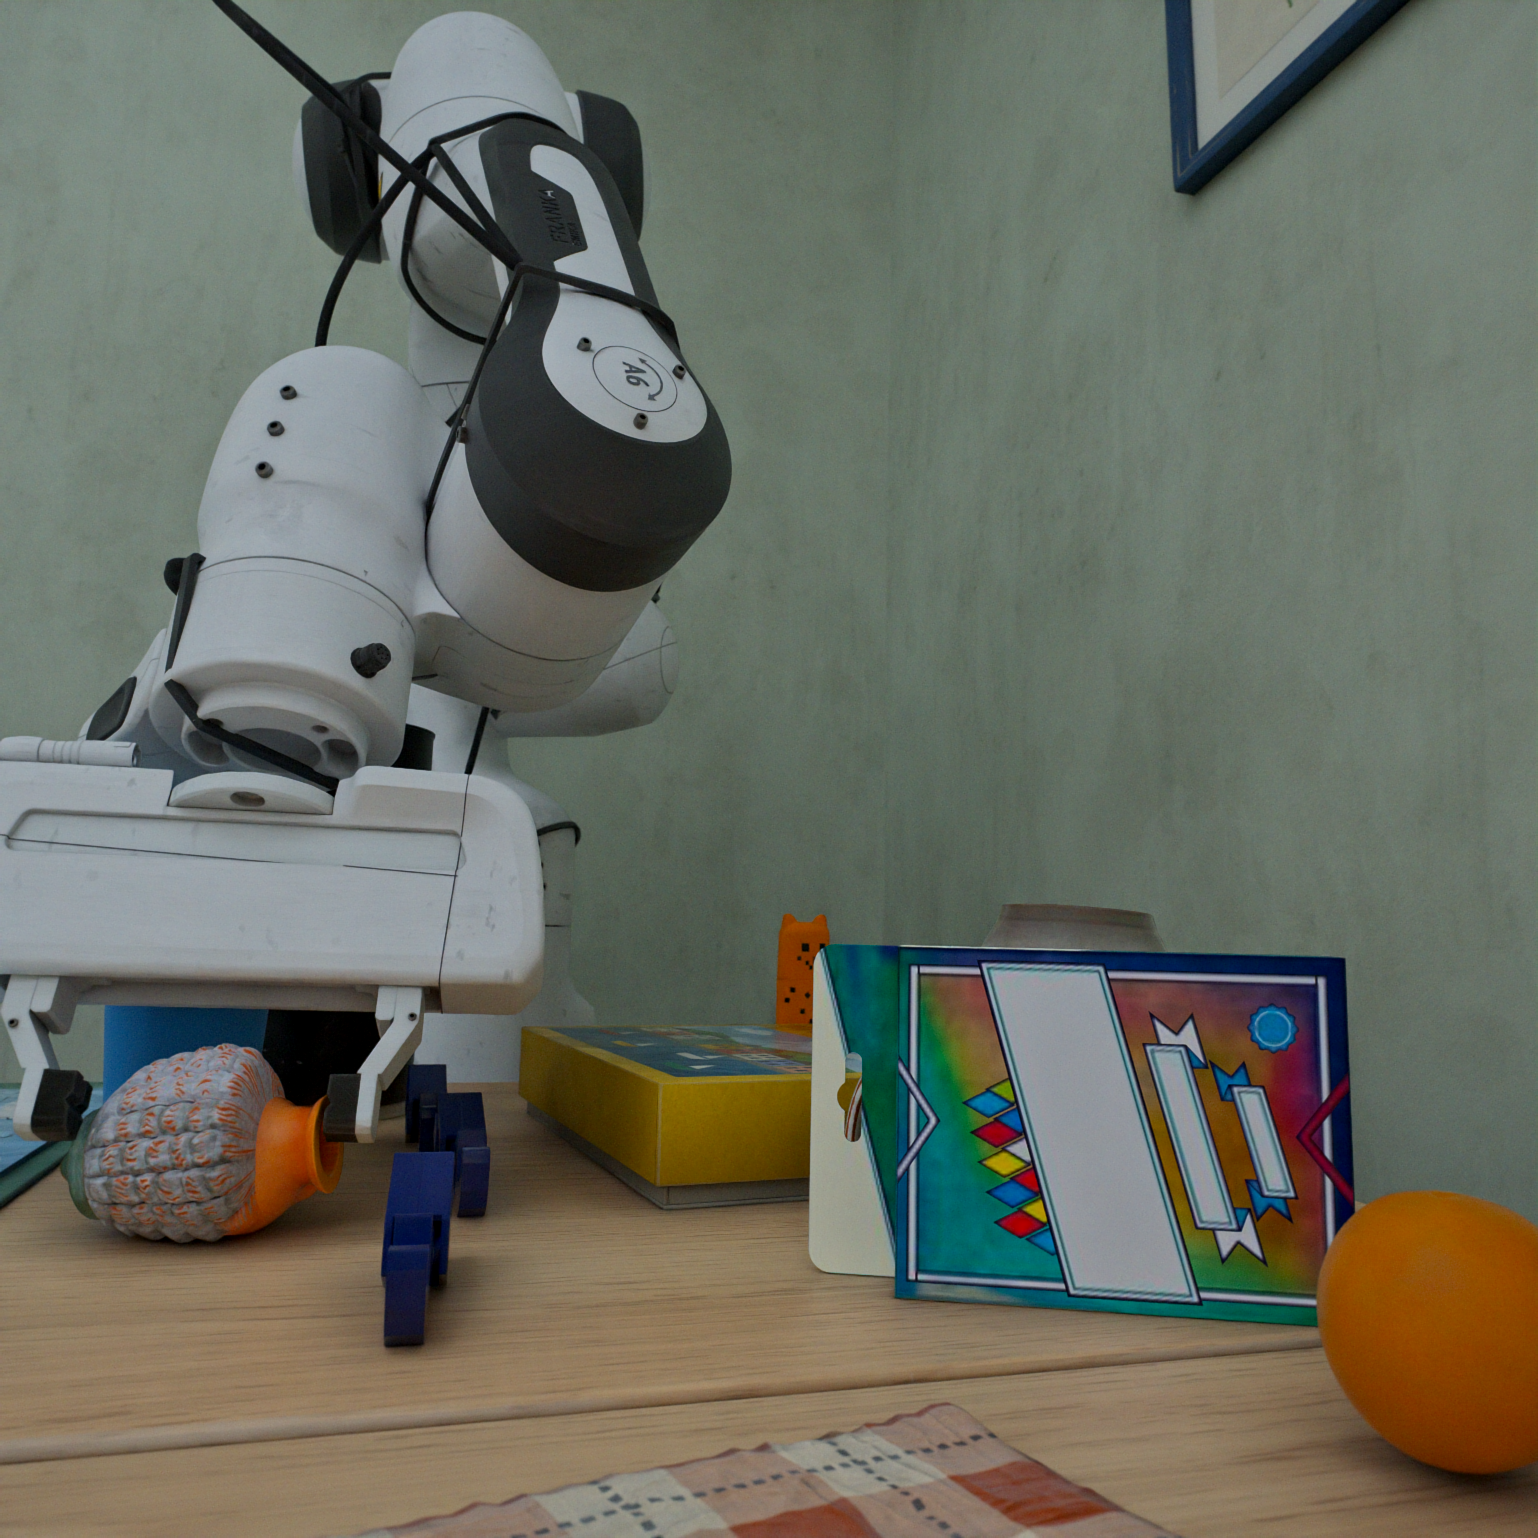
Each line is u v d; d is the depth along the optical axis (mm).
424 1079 561
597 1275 351
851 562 1344
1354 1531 214
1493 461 596
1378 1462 243
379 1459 233
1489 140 610
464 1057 821
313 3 1246
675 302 1321
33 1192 438
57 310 1142
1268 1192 326
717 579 1297
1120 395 921
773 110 1383
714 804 1267
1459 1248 228
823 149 1396
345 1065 602
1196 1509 221
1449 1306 223
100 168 1168
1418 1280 227
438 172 575
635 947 1225
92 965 382
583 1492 215
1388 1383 227
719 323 1333
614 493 434
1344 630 685
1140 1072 334
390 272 1236
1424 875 621
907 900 1246
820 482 1345
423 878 416
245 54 1220
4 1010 376
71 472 1128
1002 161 1139
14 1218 401
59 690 1104
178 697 426
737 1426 253
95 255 1157
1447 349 627
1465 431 613
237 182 1203
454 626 499
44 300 1139
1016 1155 336
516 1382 268
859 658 1333
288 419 477
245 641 421
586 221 517
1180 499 840
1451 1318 222
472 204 497
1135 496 893
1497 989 576
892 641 1327
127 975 385
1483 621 596
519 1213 424
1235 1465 240
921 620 1255
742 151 1366
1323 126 726
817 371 1360
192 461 1160
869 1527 208
